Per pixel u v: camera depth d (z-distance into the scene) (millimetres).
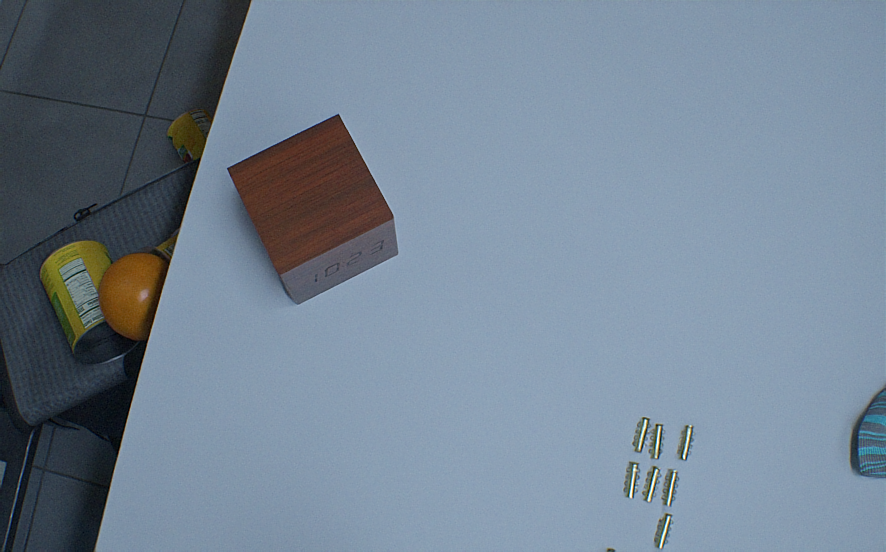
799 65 786
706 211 749
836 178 757
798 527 680
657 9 799
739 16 798
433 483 691
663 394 709
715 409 706
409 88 777
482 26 793
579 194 752
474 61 784
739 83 780
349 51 786
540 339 721
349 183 662
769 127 769
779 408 705
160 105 1611
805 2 803
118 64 1634
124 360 943
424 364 715
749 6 801
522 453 697
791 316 725
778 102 776
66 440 1453
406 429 702
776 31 794
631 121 770
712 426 702
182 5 1666
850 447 697
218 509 685
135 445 697
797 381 711
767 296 730
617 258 738
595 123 769
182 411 704
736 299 729
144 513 683
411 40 789
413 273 734
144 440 698
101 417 1086
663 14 798
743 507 685
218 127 768
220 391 709
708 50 788
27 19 1661
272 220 655
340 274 710
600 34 792
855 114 773
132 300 859
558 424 703
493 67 783
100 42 1646
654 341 720
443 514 685
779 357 716
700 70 783
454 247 740
